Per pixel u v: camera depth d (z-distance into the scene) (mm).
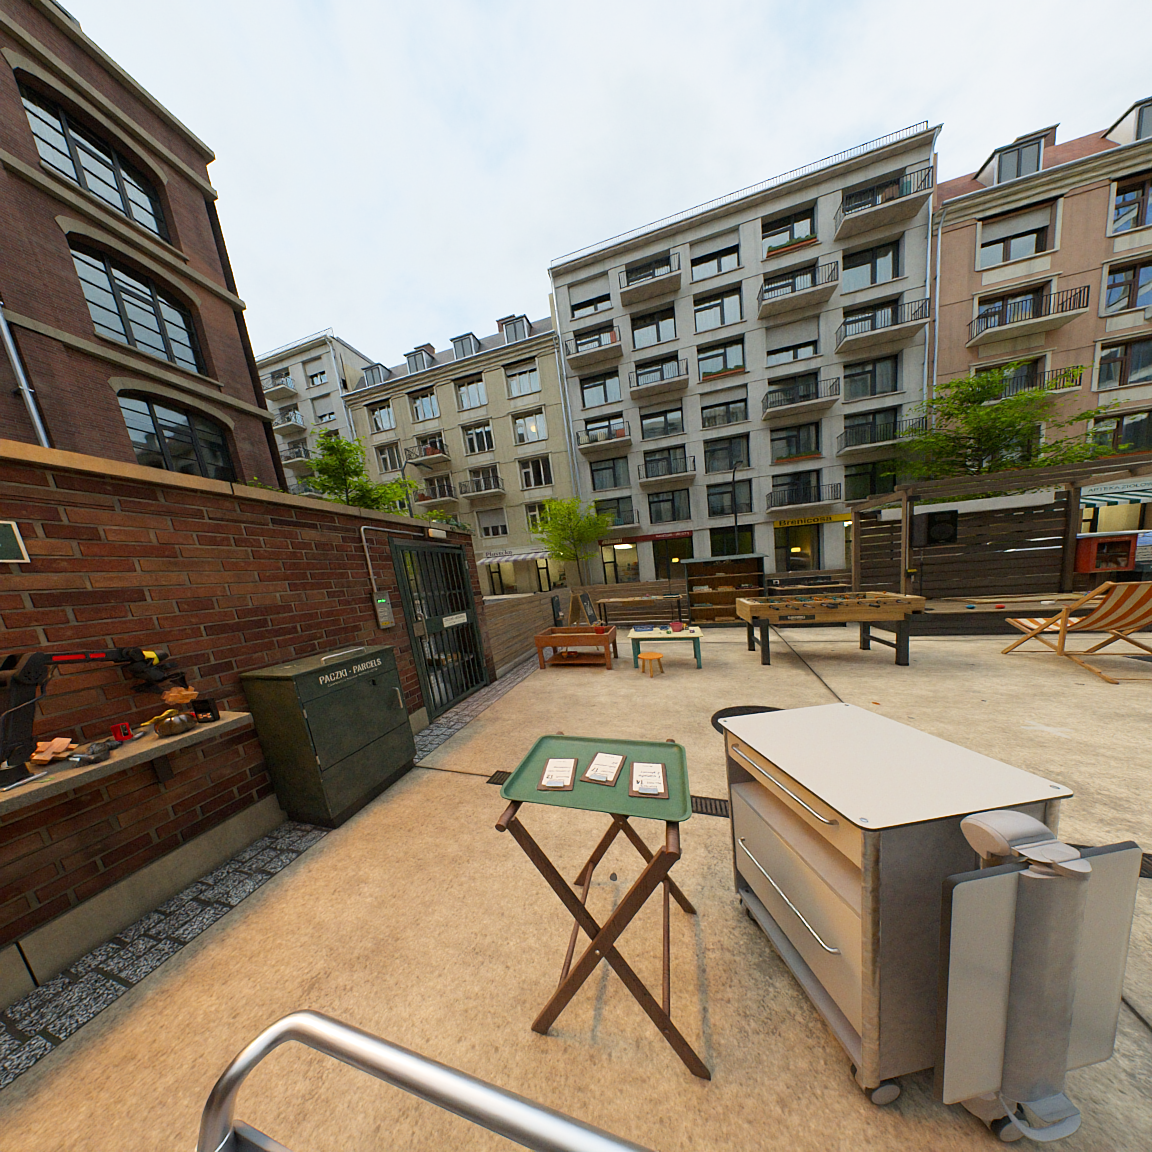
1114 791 1473
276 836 1603
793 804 761
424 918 1153
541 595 5449
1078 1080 702
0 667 940
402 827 1600
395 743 1976
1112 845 526
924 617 3052
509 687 3539
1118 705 2197
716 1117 691
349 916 1182
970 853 621
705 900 1139
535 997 912
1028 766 1679
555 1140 251
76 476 1193
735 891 1085
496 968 988
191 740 1171
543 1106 269
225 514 1588
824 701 2606
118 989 1009
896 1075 682
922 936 636
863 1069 670
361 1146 690
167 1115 753
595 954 740
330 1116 733
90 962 1094
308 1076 797
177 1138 720
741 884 1080
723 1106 704
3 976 982
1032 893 497
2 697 921
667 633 3795
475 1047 824
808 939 782
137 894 1231
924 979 653
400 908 1196
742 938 1015
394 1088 767
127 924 1204
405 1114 728
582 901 1052
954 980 518
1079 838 1259
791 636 4825
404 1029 868
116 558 1264
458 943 1065
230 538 1601
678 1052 749
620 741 1022
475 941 1067
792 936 840
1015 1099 559
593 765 917
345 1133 708
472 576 3557
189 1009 947
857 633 4692
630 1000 890
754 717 1002
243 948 1102
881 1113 680
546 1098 734
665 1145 663
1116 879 529
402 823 1627
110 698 1219
